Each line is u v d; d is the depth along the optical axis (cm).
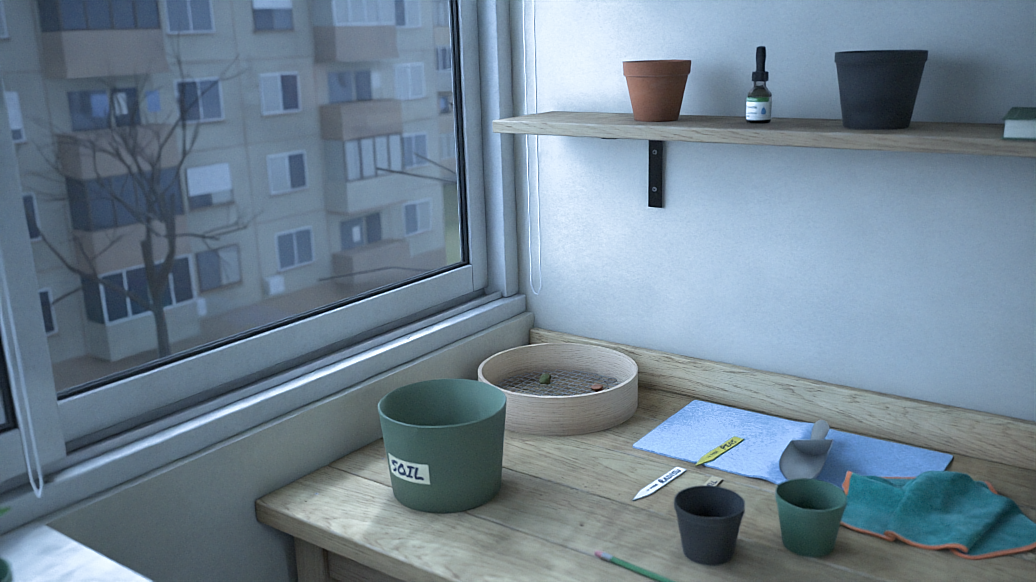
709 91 146.0
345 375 141.4
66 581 93.3
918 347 136.3
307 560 129.7
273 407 131.0
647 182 156.1
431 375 155.1
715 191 149.3
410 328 155.8
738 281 150.6
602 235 163.6
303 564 130.5
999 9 120.5
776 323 148.4
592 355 166.3
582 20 156.2
